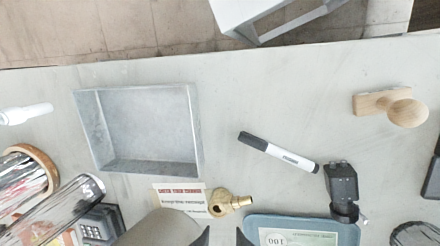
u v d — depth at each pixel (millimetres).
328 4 862
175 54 1271
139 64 322
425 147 268
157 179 400
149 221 367
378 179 298
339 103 274
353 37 1025
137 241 312
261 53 274
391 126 269
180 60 304
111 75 341
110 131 381
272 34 981
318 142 299
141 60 319
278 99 291
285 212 357
